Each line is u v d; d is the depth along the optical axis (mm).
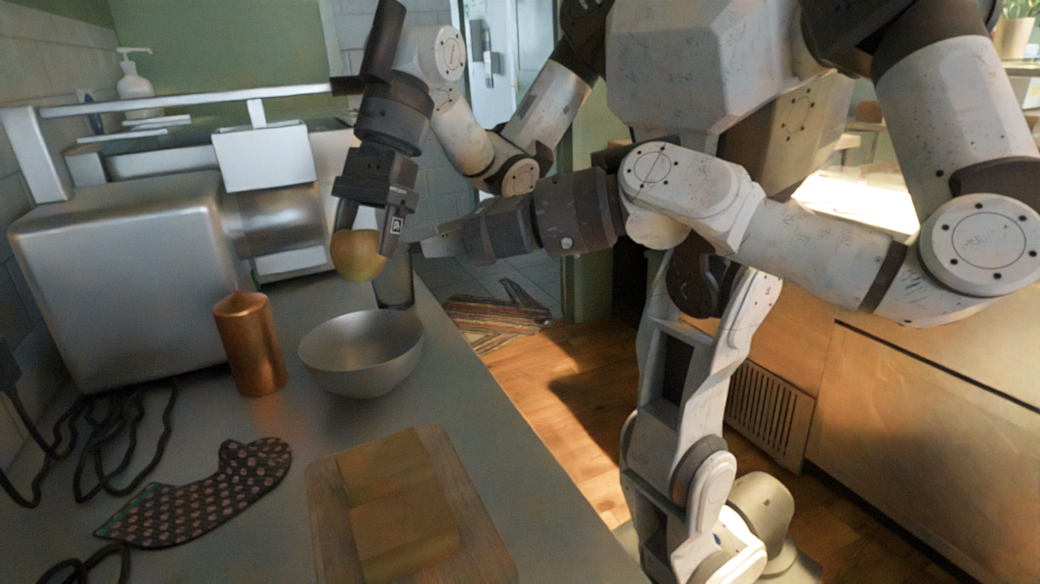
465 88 3617
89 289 674
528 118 847
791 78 578
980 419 1127
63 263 653
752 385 1756
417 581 437
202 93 740
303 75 1838
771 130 620
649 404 937
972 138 409
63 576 477
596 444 1902
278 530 515
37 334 749
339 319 777
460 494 522
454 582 434
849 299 439
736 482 1257
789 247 454
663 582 1101
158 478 590
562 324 2751
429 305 968
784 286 1550
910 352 1256
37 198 697
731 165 475
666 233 549
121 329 706
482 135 788
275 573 471
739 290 774
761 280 769
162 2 1608
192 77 1708
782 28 553
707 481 865
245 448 581
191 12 1646
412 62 622
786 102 610
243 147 752
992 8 491
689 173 478
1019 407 1054
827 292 448
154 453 630
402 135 623
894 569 1381
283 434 651
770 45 555
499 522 510
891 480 1351
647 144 503
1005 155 396
